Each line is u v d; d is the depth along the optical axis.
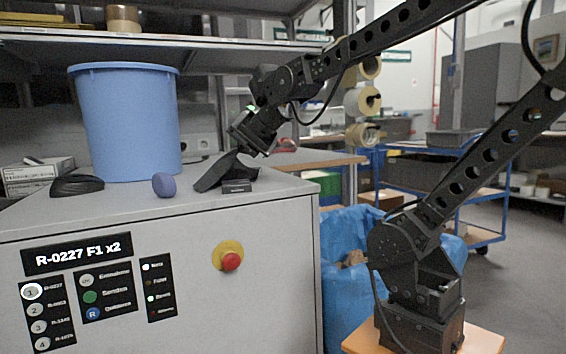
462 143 2.104
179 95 1.755
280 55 1.424
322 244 1.299
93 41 0.940
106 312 0.576
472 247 2.188
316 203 0.725
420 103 6.389
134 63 0.817
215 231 0.638
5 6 1.287
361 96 1.220
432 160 2.608
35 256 0.516
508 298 1.883
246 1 1.554
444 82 4.307
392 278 0.432
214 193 0.679
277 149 1.502
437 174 2.265
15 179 0.996
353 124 1.324
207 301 0.655
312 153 1.459
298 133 1.900
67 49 1.124
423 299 0.399
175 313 0.629
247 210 0.659
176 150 0.972
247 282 0.685
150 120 0.876
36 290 0.522
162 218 0.595
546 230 2.886
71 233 0.537
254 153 0.678
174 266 0.615
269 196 0.669
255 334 0.714
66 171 1.152
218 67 1.641
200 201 0.615
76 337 0.565
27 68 1.082
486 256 2.437
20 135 1.224
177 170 0.980
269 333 0.729
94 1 1.394
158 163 0.909
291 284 0.732
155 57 1.328
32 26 0.898
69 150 1.294
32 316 0.530
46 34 0.903
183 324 0.642
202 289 0.646
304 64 0.516
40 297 0.530
